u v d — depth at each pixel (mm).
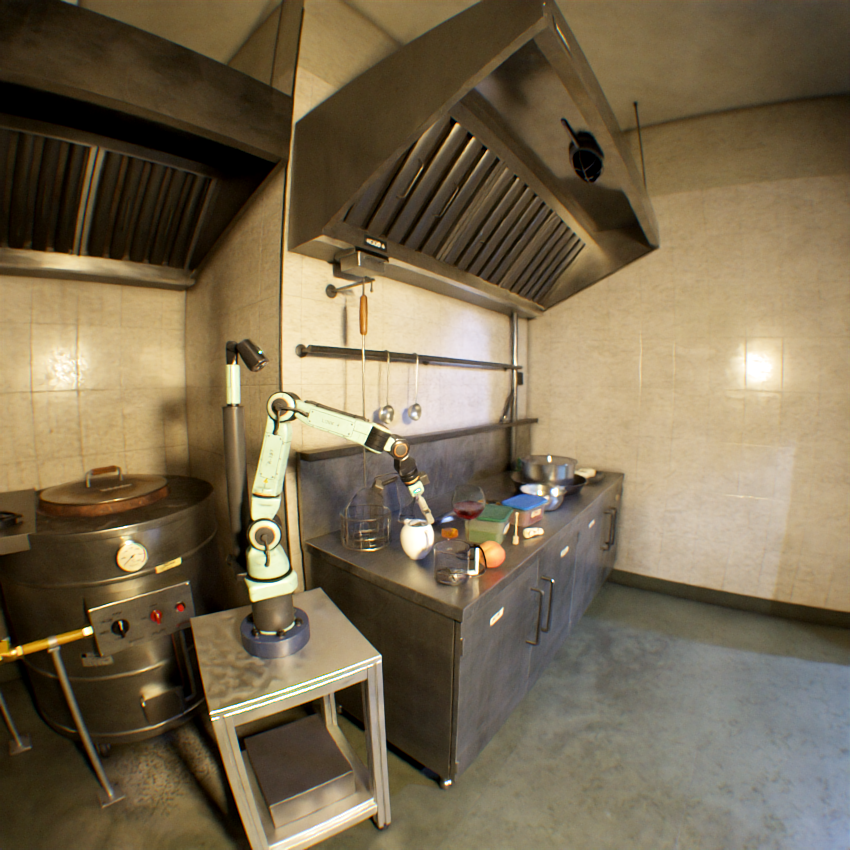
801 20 981
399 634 1048
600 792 979
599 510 1905
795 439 1723
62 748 959
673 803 886
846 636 1458
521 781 1058
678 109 1807
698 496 2073
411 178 1173
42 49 550
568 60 738
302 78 1175
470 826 905
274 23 1251
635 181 1349
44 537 861
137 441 1705
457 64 762
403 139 881
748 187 1731
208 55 1458
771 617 1778
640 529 2301
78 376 1475
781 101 1509
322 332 1369
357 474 1486
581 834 843
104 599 921
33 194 1037
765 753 974
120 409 1634
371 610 1116
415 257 1433
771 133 1591
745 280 1820
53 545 874
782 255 1677
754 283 1792
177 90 828
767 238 1714
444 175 1277
